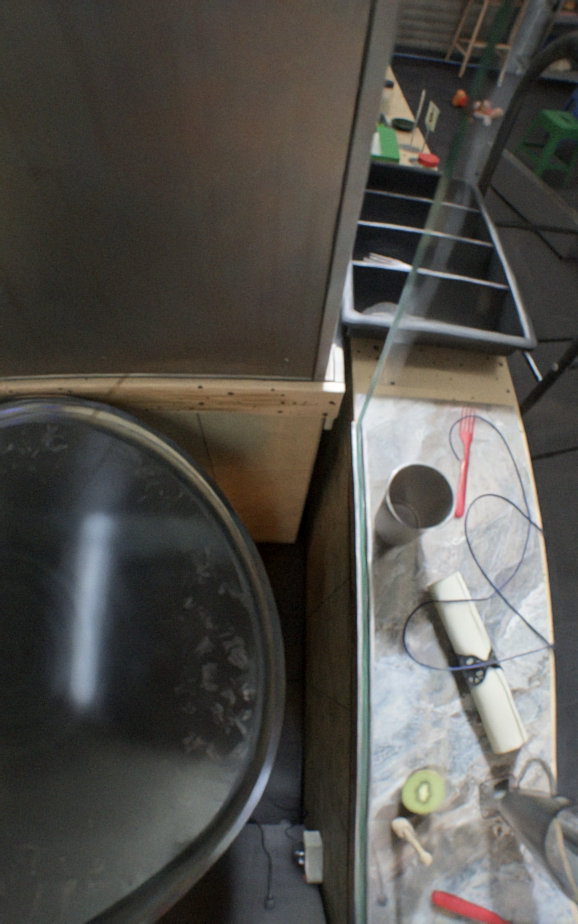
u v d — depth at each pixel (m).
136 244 0.406
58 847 0.400
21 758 0.438
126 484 0.602
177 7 0.212
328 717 0.782
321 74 0.250
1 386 0.603
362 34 0.224
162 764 0.458
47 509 0.579
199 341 0.556
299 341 0.556
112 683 0.495
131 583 0.549
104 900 0.383
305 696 1.275
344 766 0.582
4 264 0.405
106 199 0.350
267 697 0.487
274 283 0.465
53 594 0.533
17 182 0.314
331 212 0.377
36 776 0.431
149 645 0.519
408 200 0.806
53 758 0.444
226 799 0.444
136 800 0.434
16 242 0.379
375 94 0.258
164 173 0.331
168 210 0.370
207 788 0.450
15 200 0.332
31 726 0.458
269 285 0.468
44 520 0.573
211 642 0.527
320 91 0.263
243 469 0.921
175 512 0.591
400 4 0.207
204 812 0.436
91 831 0.411
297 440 0.799
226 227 0.394
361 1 0.209
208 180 0.342
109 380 0.614
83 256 0.413
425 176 0.854
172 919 0.561
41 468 0.603
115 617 0.530
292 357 0.587
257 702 0.498
